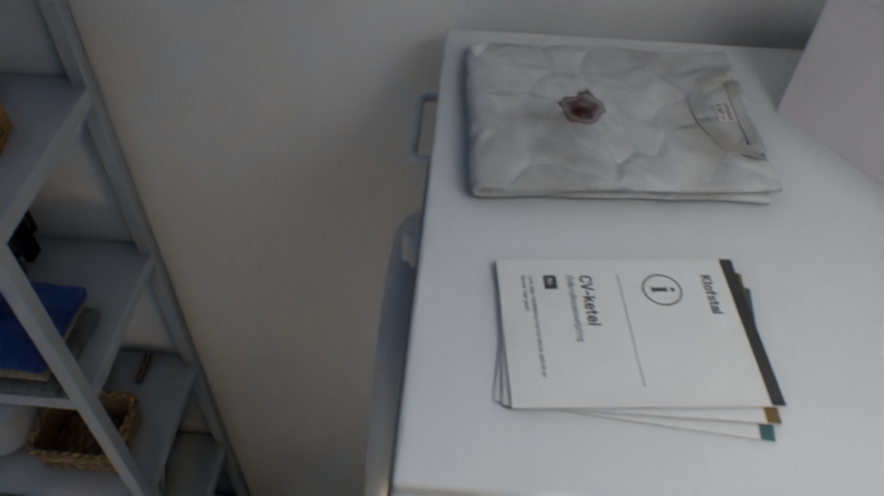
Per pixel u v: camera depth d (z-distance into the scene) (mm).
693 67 851
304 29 1025
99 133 1159
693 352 612
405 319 812
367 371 1654
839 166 780
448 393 592
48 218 1364
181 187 1274
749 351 614
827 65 765
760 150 756
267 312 1522
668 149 753
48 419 1481
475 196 741
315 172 1222
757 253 697
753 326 631
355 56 1050
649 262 676
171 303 1480
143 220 1319
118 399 1510
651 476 549
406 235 764
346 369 1656
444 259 685
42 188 1306
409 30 1012
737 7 948
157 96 1133
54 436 1502
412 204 1257
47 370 1137
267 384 1732
